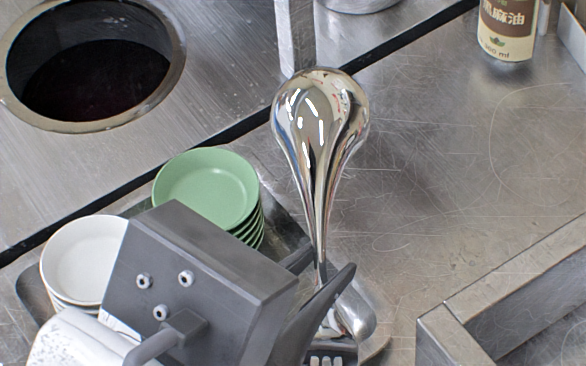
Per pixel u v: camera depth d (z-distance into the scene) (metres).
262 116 1.151
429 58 1.168
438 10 1.201
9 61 1.205
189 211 0.530
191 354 0.513
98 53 1.401
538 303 0.952
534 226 1.057
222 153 1.020
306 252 0.655
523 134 1.112
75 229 1.003
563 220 1.059
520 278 0.916
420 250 1.049
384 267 1.041
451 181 1.087
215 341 0.506
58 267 0.993
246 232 0.999
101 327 0.491
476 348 0.885
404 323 1.010
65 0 1.232
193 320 0.500
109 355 0.481
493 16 1.103
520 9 1.083
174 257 0.504
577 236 0.934
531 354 0.986
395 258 1.046
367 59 1.185
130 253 0.515
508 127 1.117
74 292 0.980
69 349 0.484
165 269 0.508
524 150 1.102
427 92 1.145
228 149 1.091
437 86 1.148
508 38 1.114
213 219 1.002
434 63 1.164
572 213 1.062
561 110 1.125
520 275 0.918
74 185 1.105
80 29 1.267
